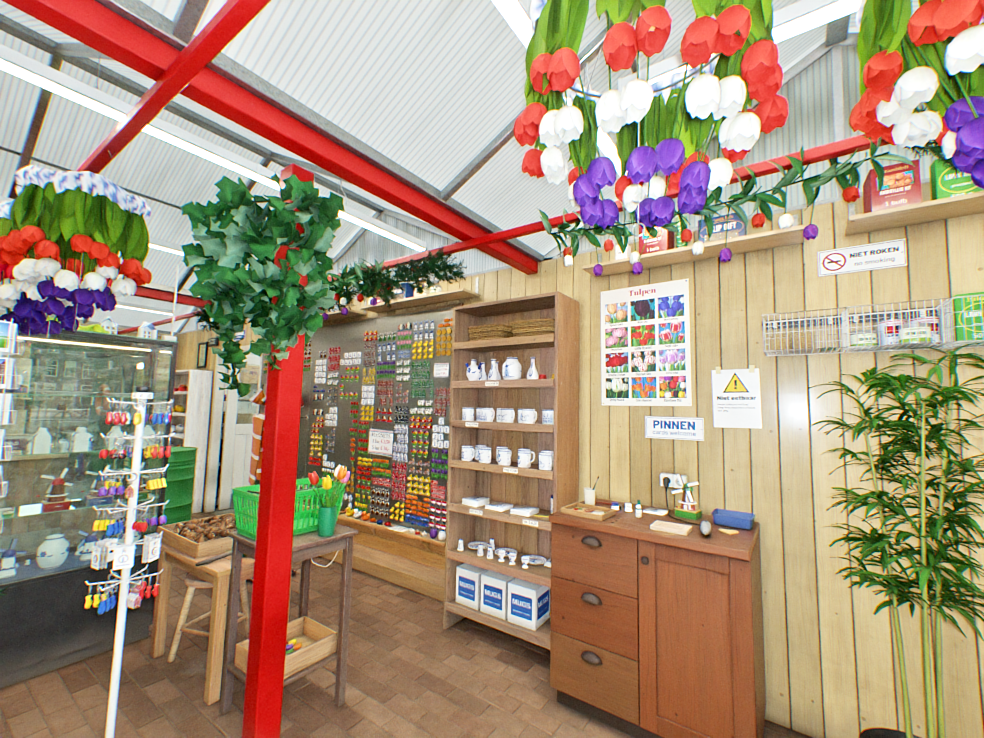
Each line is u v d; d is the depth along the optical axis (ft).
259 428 15.270
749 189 5.302
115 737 6.029
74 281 5.008
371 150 5.740
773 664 6.613
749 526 6.326
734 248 7.091
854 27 6.672
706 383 7.452
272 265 5.127
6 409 5.008
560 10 2.923
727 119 3.073
